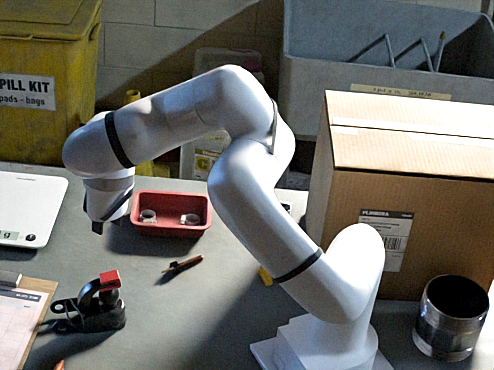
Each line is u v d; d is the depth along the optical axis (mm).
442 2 3195
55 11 2938
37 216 1557
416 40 3223
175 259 1519
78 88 3003
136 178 1712
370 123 1417
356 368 1230
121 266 1492
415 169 1315
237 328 1390
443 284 1398
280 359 1288
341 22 3201
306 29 3226
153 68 3442
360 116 1435
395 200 1343
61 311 1373
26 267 1467
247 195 1026
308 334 1270
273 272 1068
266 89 3471
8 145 3153
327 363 1225
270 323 1406
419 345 1376
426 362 1356
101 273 1328
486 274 1434
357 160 1322
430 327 1336
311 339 1260
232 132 1107
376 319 1432
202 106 1092
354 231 1152
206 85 1089
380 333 1405
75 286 1439
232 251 1550
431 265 1423
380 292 1461
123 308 1357
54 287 1426
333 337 1220
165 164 3263
